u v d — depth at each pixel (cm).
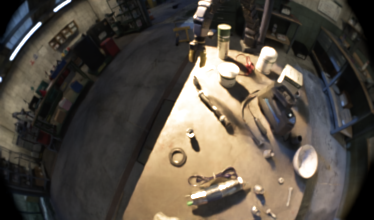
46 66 202.9
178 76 175.6
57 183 116.2
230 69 46.3
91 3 245.9
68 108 185.3
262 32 54.3
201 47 37.6
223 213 27.8
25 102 134.8
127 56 248.0
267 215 22.6
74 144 155.2
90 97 206.7
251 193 29.1
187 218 29.0
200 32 32.6
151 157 42.7
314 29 97.3
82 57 194.3
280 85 30.0
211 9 26.1
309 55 148.3
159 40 252.1
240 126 41.9
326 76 98.7
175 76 176.8
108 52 253.8
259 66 49.9
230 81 47.2
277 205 23.3
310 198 52.1
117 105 173.6
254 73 52.6
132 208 32.8
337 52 55.0
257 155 35.1
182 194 34.0
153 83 179.1
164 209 31.8
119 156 130.6
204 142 42.0
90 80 223.0
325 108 94.4
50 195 98.8
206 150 40.4
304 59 145.9
